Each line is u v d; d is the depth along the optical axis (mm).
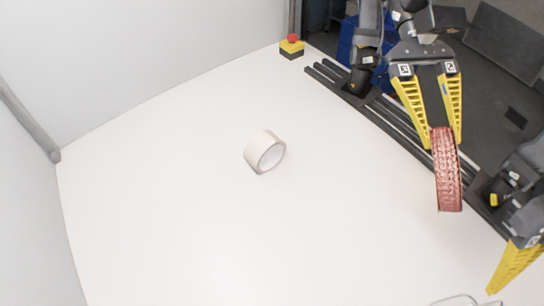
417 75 2258
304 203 593
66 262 472
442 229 530
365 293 464
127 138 732
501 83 2229
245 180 635
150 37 699
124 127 761
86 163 680
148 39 699
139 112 799
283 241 540
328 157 668
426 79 2222
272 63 927
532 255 229
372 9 639
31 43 487
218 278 495
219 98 819
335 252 520
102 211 587
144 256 521
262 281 490
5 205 356
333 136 710
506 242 489
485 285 438
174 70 827
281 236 547
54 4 471
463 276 459
